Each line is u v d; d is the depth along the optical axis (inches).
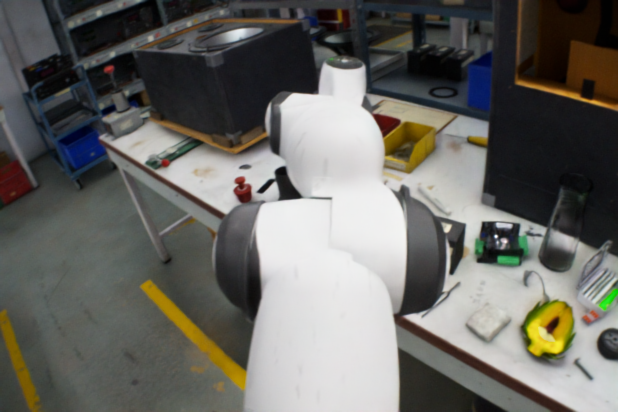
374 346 10.08
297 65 54.84
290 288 10.60
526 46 33.59
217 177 51.93
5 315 83.75
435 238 13.59
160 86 59.38
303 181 15.57
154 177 57.30
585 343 25.74
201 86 50.54
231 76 48.26
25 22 133.36
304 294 10.35
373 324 10.29
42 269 95.47
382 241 13.47
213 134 53.68
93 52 141.67
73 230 107.17
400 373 60.75
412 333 31.13
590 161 29.02
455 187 42.61
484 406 46.38
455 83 62.54
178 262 89.52
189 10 163.20
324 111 15.91
